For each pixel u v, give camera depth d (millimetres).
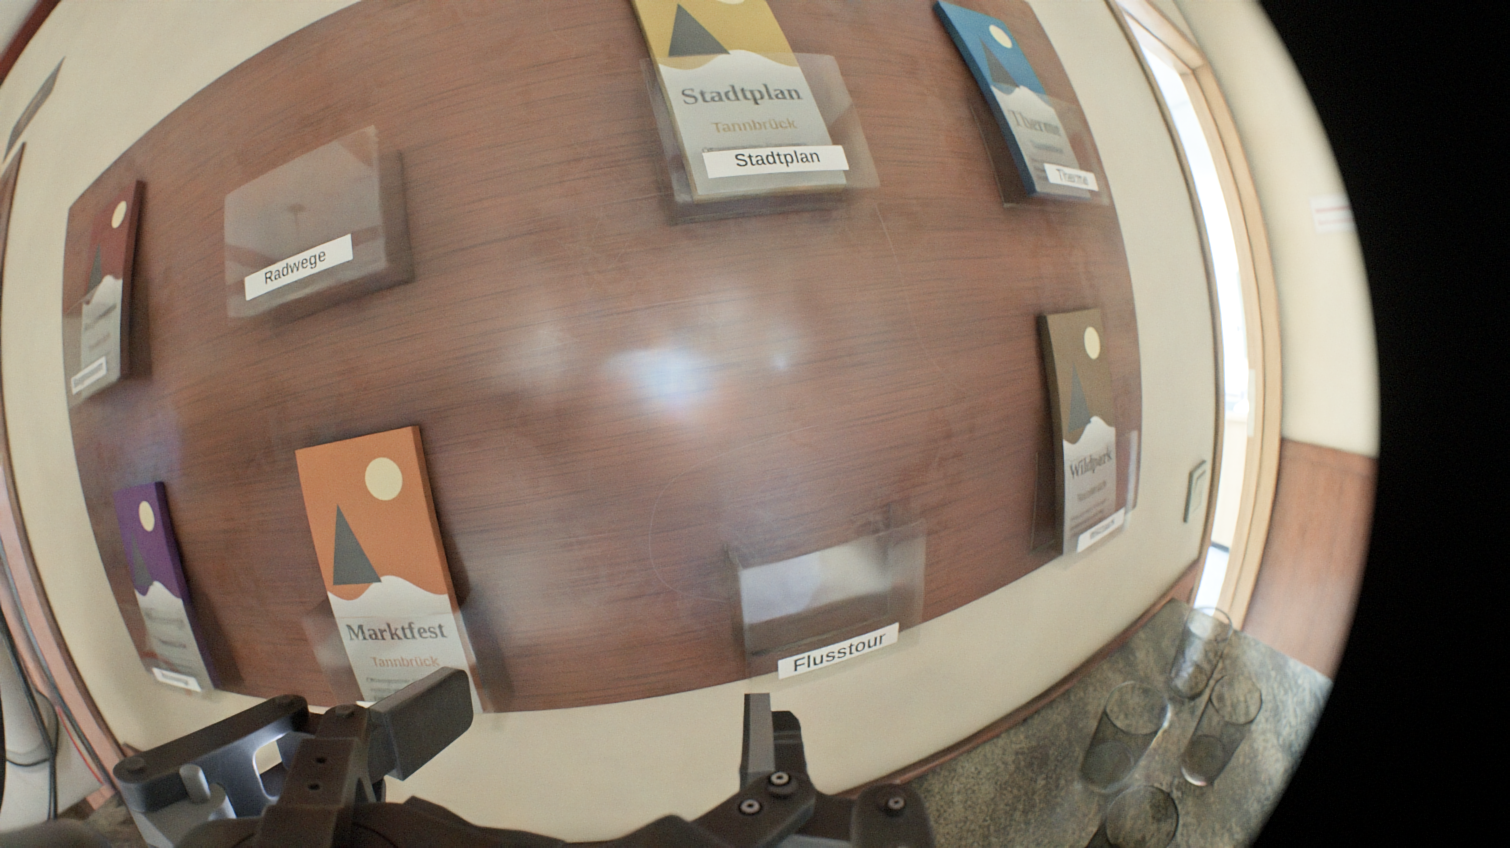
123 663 348
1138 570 298
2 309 303
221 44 266
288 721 79
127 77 266
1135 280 265
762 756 70
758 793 58
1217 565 713
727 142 237
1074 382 253
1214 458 272
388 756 88
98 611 340
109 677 356
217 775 54
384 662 278
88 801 459
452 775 333
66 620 352
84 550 330
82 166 279
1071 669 313
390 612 277
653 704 317
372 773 82
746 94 236
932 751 323
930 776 302
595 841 338
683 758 323
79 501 323
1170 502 288
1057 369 254
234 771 59
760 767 67
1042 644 309
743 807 54
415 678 277
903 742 321
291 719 80
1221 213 674
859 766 324
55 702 542
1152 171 243
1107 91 236
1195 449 278
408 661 277
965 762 295
